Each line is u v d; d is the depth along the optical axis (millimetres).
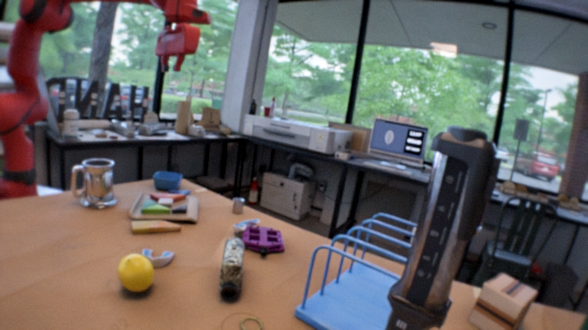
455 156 206
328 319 412
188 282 467
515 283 428
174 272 486
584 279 1842
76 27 17475
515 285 420
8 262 338
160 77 2638
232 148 3577
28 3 492
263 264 583
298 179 3246
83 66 18389
